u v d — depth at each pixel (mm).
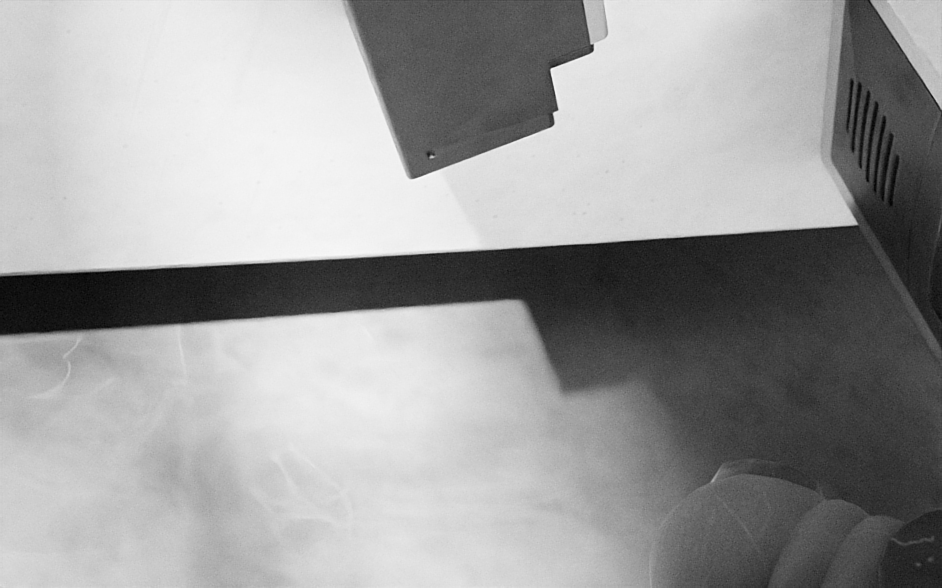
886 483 316
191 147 233
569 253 325
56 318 260
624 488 288
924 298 274
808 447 315
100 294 268
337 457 266
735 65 275
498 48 197
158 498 245
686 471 297
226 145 236
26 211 228
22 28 202
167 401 259
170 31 214
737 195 307
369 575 252
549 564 269
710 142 290
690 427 305
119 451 248
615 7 251
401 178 260
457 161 211
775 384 323
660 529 89
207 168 238
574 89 262
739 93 282
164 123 227
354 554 254
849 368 336
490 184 272
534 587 264
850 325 346
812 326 341
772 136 297
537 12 196
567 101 263
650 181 291
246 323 278
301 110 238
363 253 271
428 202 268
